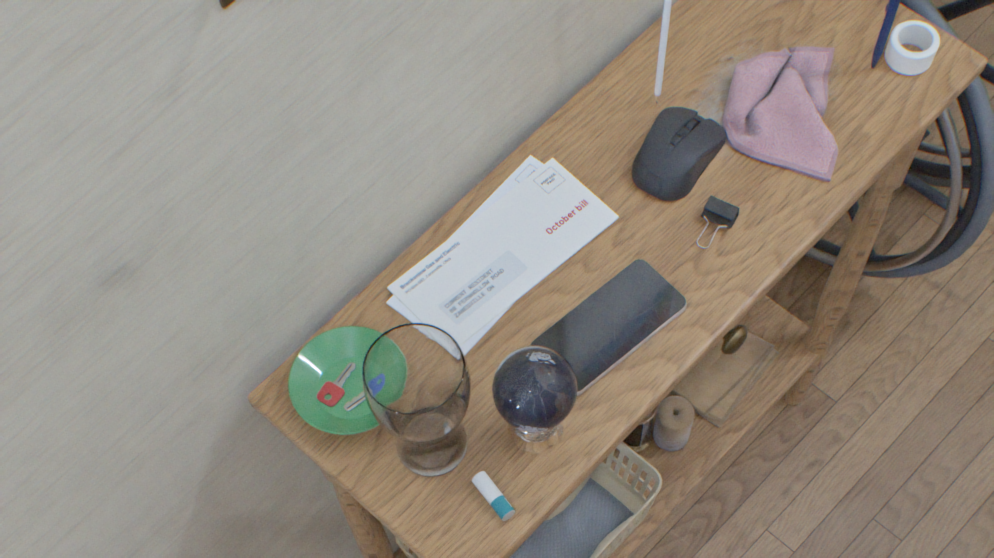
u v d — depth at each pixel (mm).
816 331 1695
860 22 1225
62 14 701
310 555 1539
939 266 1773
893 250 2004
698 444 1700
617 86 1213
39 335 870
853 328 1957
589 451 1074
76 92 747
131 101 787
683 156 1134
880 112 1185
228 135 882
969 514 1836
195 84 822
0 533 995
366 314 1135
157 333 977
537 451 1074
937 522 1834
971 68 1198
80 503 1056
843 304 1607
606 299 1117
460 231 1157
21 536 1021
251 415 1183
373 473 1078
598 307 1115
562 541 1644
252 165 927
